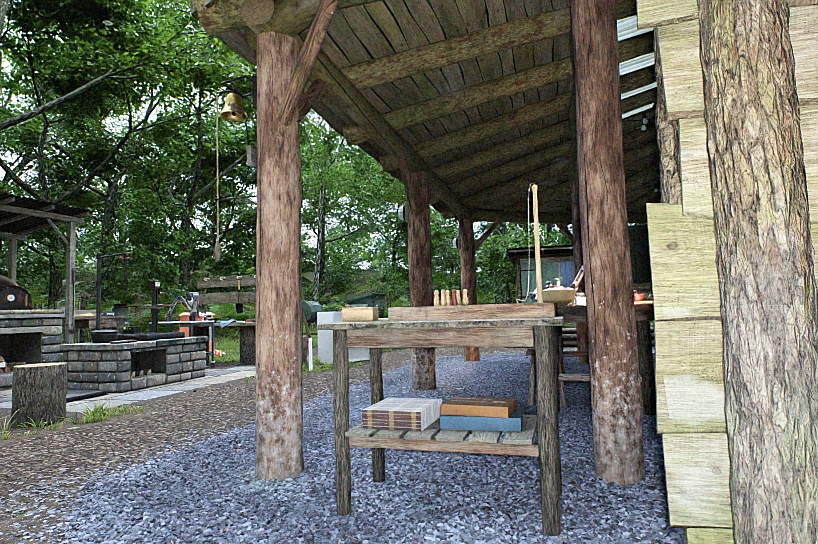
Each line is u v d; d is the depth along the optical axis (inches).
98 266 231.84
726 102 35.15
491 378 219.57
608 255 89.17
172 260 1116.07
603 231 89.68
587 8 92.37
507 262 786.36
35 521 77.16
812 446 31.87
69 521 77.04
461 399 81.41
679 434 39.26
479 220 299.65
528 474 91.84
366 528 71.20
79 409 171.51
